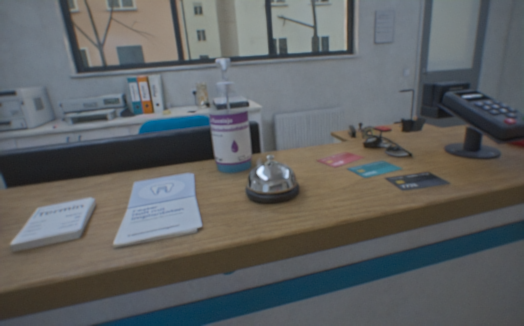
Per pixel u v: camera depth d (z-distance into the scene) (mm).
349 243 395
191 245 353
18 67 2513
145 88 2541
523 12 3478
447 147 622
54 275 314
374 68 3361
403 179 491
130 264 327
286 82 3151
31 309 311
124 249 353
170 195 478
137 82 2519
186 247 350
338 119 3326
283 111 3238
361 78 3357
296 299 618
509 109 528
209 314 573
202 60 2964
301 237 372
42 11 2442
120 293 332
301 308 638
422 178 489
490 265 765
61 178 621
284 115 3150
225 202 456
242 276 573
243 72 3008
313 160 614
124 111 2494
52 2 2441
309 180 516
